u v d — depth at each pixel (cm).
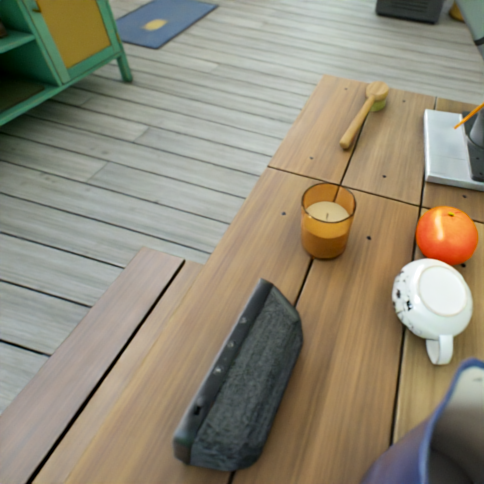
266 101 216.1
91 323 73.2
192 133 189.5
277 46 267.8
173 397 39.3
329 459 36.4
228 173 170.2
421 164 68.4
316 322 45.6
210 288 48.0
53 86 178.8
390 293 49.0
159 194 158.3
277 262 51.3
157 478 34.9
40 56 169.6
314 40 279.1
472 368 23.9
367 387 40.9
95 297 124.6
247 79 231.8
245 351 34.9
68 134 182.7
